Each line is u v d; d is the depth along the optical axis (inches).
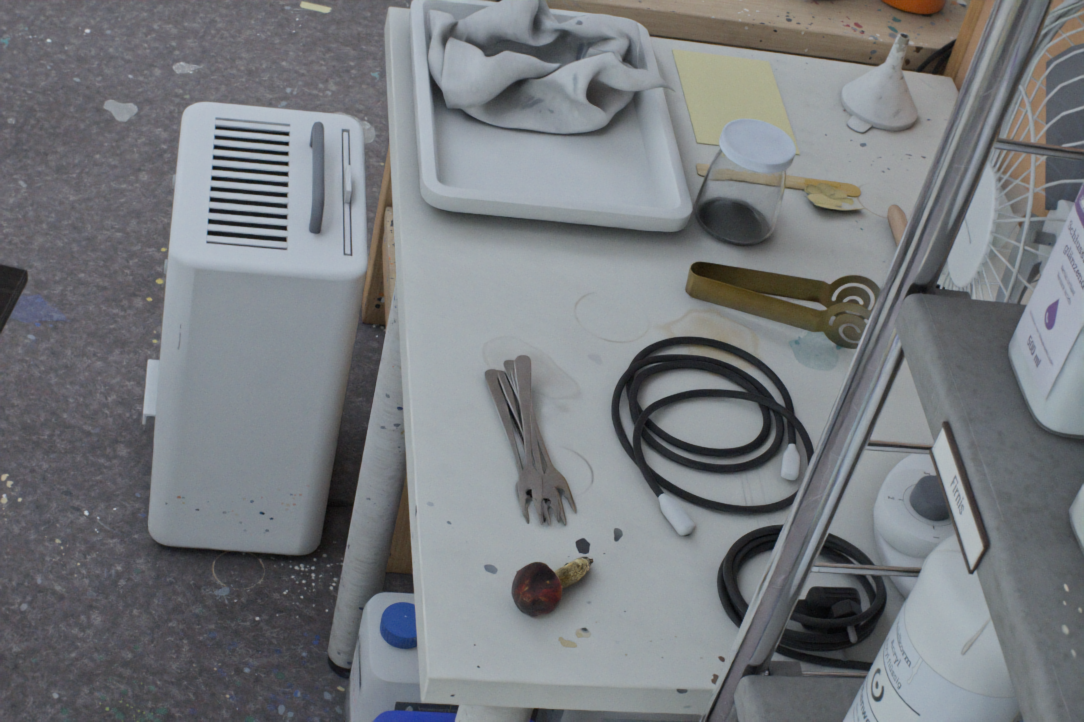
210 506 88.68
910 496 50.40
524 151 61.52
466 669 45.19
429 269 56.19
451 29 63.25
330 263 80.12
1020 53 31.74
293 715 85.26
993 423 32.78
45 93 116.76
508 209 57.79
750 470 52.44
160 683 85.00
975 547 31.00
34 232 106.60
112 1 126.06
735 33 71.41
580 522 49.65
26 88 116.78
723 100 66.41
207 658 86.66
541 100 63.08
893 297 35.67
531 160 61.22
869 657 48.03
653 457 52.06
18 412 95.82
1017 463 32.10
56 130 114.12
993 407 33.11
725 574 48.39
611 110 62.88
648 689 45.96
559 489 50.41
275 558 92.14
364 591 83.10
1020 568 30.15
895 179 64.98
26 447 94.12
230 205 81.74
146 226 108.96
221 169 84.43
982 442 32.33
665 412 53.54
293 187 83.54
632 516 50.19
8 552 88.79
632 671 46.17
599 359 54.68
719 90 66.86
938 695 37.11
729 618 48.13
